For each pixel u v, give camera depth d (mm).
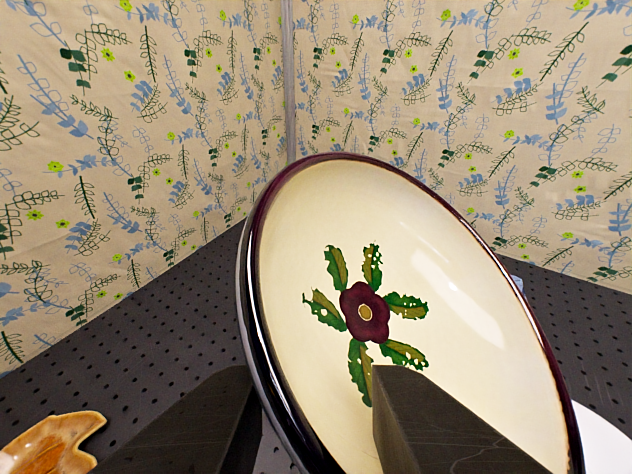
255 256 77
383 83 543
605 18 366
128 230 448
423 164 584
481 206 563
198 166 523
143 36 374
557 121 435
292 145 742
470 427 60
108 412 342
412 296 156
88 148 363
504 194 528
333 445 79
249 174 660
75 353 404
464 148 524
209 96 490
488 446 55
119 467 52
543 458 98
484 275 154
